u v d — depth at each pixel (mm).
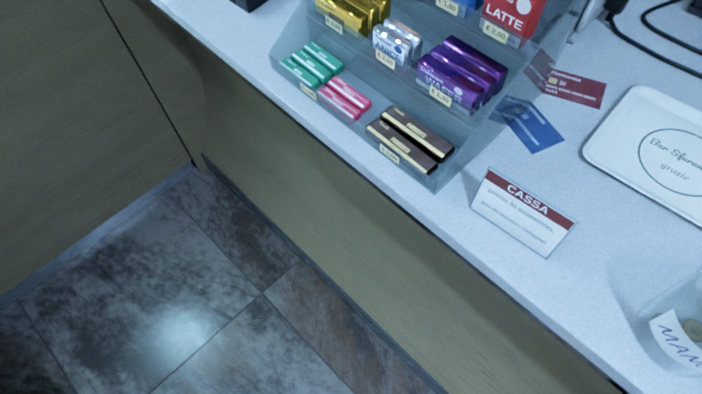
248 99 1342
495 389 1197
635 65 697
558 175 606
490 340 1121
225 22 776
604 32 734
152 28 1292
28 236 1426
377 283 1360
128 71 1321
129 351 1495
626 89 675
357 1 641
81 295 1594
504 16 544
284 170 1447
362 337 1492
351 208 1268
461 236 567
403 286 1281
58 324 1547
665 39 722
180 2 806
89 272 1636
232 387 1430
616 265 542
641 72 690
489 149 630
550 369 1004
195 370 1458
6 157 1222
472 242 562
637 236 560
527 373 1082
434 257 1084
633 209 578
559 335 527
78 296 1593
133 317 1550
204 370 1457
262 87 714
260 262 1633
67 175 1390
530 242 547
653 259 544
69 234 1538
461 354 1233
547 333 909
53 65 1162
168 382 1443
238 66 732
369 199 1150
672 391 474
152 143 1551
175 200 1776
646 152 614
